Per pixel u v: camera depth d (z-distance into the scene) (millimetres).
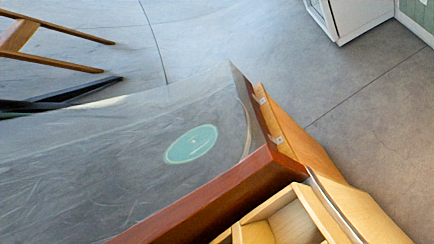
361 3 1532
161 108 1444
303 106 1464
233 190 228
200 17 2096
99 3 2114
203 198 218
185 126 465
